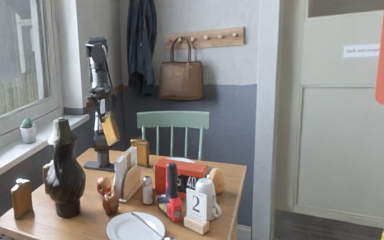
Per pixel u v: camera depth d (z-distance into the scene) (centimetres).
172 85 225.3
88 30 211.6
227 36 210.3
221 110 222.7
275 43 196.9
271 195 215.7
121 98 260.1
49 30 202.3
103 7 227.8
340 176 199.9
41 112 199.0
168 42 232.1
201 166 121.8
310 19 192.5
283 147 212.9
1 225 123.4
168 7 229.1
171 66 224.5
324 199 206.8
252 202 223.1
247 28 204.7
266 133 208.9
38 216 125.7
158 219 113.7
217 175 122.2
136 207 122.7
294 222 217.7
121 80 258.6
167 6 229.3
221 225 106.1
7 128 174.6
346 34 184.7
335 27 186.7
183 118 186.2
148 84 232.7
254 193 220.0
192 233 104.2
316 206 210.0
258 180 217.0
